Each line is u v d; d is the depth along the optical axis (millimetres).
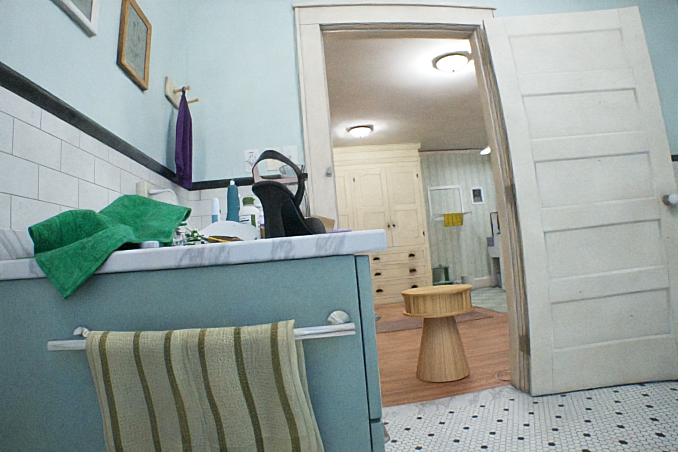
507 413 1611
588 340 1699
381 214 5867
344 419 500
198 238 868
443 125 5149
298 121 1855
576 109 1782
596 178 1744
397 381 2290
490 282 6376
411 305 2277
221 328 442
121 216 651
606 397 1563
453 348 2217
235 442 415
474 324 3643
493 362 2394
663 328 1631
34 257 514
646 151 1693
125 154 1096
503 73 1850
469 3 1952
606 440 1228
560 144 1778
